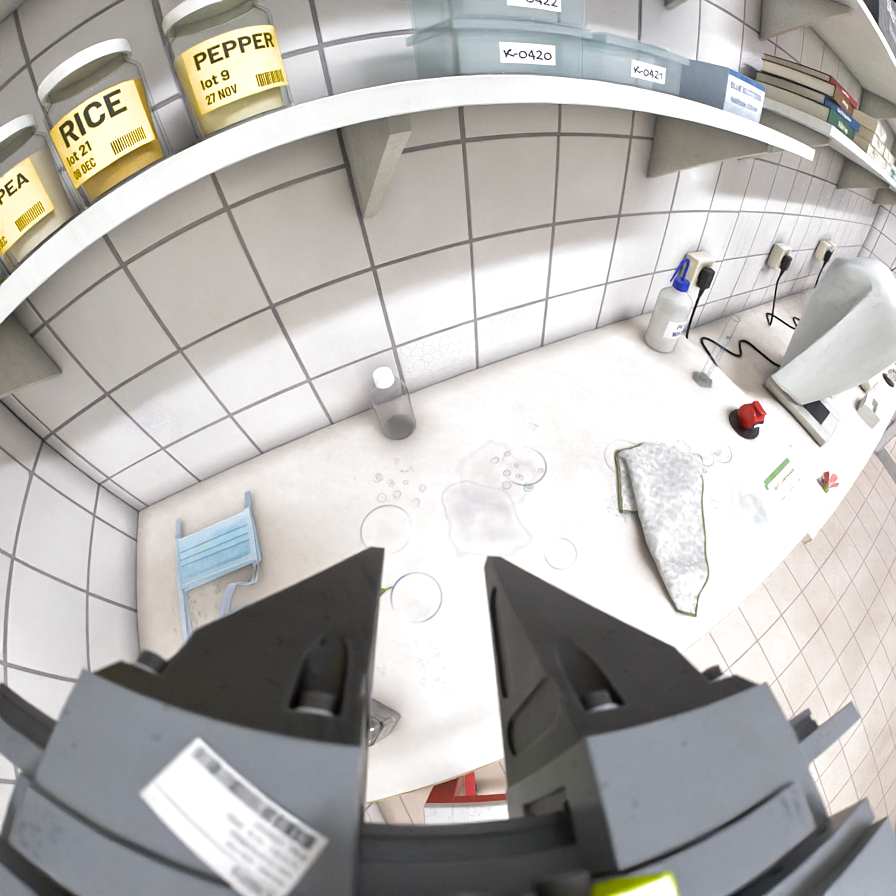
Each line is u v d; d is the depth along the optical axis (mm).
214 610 472
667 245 612
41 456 358
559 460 567
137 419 453
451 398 661
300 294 444
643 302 732
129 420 447
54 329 284
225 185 291
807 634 958
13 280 101
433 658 422
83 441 420
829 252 780
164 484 577
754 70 277
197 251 333
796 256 817
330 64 230
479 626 441
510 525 516
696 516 480
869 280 355
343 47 218
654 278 680
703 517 477
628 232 557
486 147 370
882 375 739
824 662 861
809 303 544
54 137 89
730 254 699
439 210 424
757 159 465
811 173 515
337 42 212
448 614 454
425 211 419
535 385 660
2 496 259
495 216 459
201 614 469
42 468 355
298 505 567
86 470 458
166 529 560
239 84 142
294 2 156
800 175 517
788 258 706
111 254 274
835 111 195
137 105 117
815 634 945
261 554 522
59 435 385
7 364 219
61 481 394
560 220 498
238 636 50
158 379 428
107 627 385
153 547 540
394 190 381
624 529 491
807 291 1033
